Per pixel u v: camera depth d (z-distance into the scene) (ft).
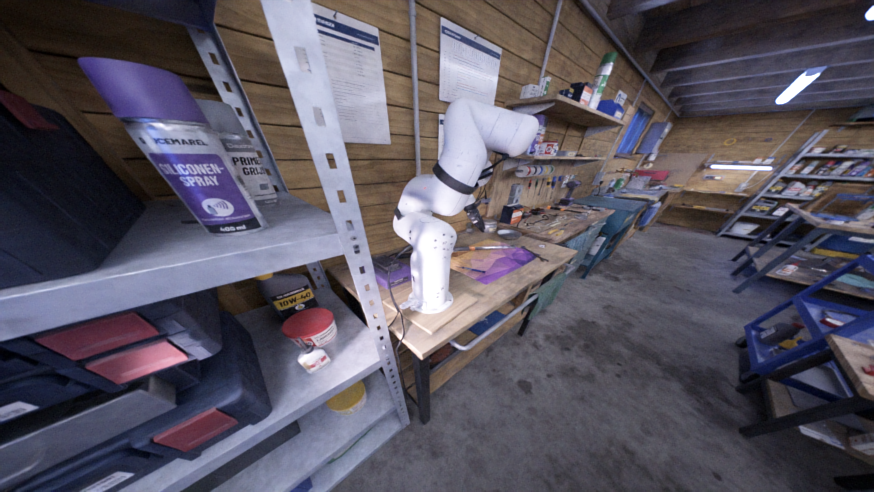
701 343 4.704
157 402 0.981
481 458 2.844
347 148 2.117
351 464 2.660
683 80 6.647
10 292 0.528
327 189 0.830
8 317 0.527
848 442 2.638
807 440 3.105
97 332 0.742
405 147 2.496
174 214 1.172
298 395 1.475
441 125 2.624
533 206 5.498
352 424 2.281
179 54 1.364
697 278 7.274
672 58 5.501
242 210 0.875
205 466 1.155
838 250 9.104
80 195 0.749
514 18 2.547
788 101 8.520
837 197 5.391
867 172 8.150
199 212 0.815
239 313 2.259
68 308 0.580
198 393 1.136
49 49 1.121
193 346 0.957
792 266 5.770
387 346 1.689
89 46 1.180
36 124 0.676
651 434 3.132
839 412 2.409
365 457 2.726
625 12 3.459
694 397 3.632
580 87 3.340
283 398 1.455
